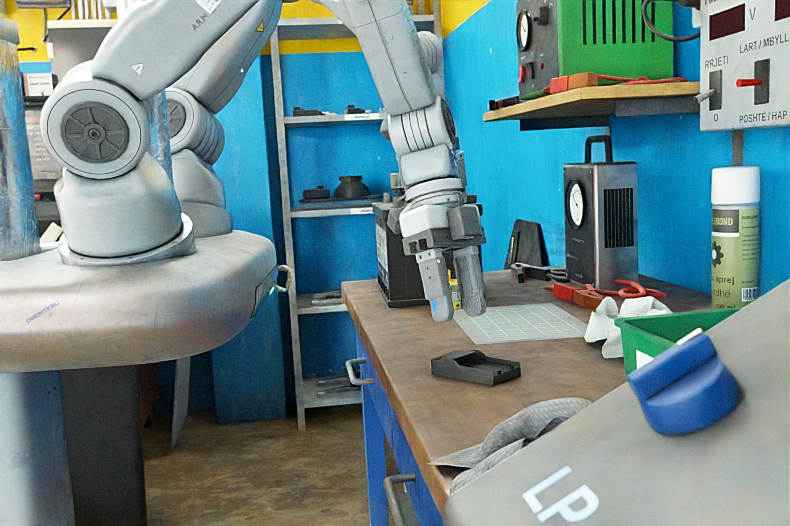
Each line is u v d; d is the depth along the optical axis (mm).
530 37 1434
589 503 312
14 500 1048
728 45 1045
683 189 1406
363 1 848
